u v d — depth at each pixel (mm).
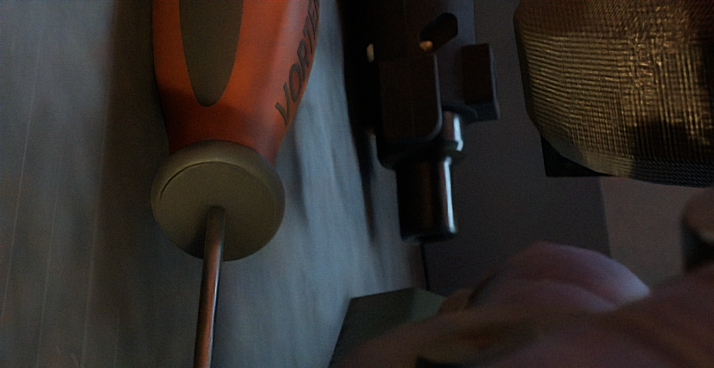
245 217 188
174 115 196
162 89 202
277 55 200
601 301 61
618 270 65
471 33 454
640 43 225
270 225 189
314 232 340
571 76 246
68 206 169
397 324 352
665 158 226
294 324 298
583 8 243
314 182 350
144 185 202
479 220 593
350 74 449
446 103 441
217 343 231
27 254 153
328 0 423
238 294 251
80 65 181
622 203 644
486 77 444
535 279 63
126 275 188
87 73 183
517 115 583
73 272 167
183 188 185
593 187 585
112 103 192
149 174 205
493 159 587
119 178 191
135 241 194
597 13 238
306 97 357
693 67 216
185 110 193
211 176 184
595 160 248
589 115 243
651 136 228
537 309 58
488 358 51
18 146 155
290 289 300
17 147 155
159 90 204
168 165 185
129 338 185
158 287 202
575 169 342
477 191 591
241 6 201
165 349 201
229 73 195
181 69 198
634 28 227
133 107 202
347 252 388
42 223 159
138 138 202
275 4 205
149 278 198
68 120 173
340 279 369
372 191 462
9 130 153
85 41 184
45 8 170
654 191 641
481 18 578
